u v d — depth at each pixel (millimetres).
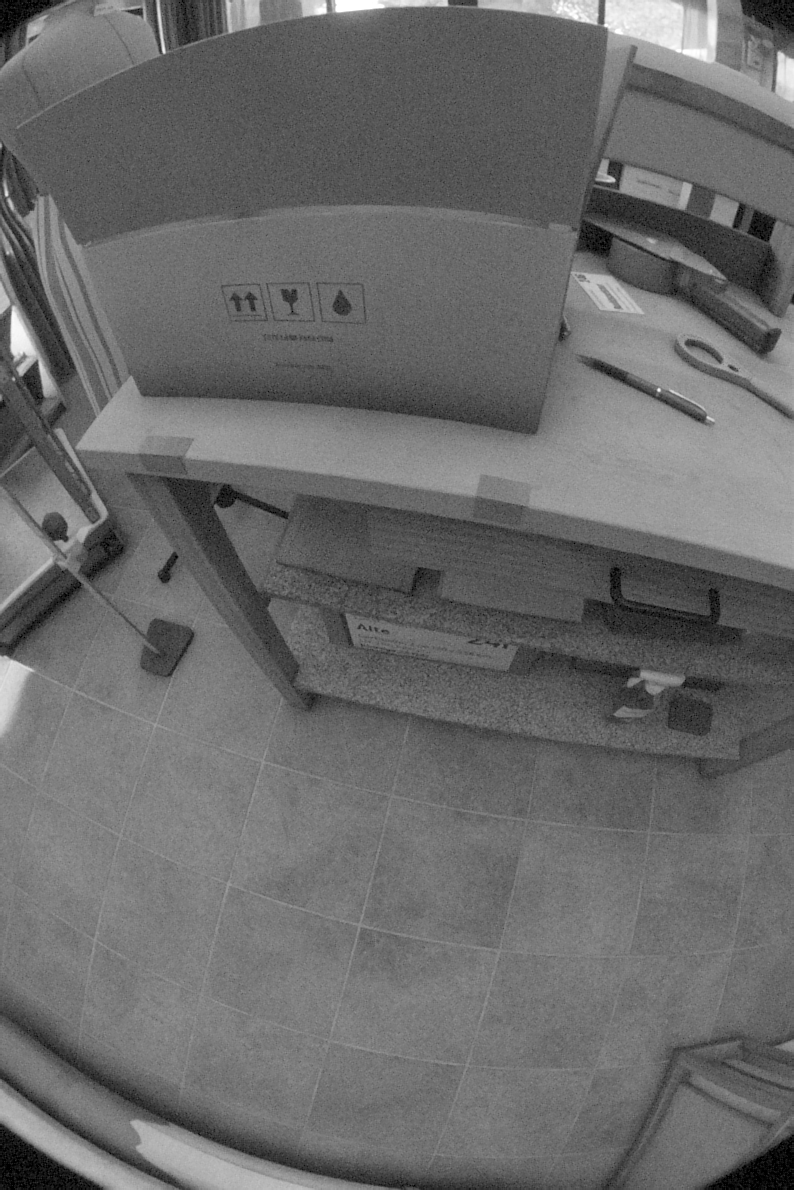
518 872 924
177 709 1120
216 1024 726
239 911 879
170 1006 737
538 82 136
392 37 124
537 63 125
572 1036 704
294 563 732
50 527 721
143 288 295
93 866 902
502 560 423
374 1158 530
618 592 380
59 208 220
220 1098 608
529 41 114
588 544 376
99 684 1148
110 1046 643
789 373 431
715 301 449
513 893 900
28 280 1409
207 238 256
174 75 138
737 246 505
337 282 279
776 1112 221
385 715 1115
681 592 397
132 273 283
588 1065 654
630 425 366
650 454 349
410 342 311
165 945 820
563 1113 582
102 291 298
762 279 525
